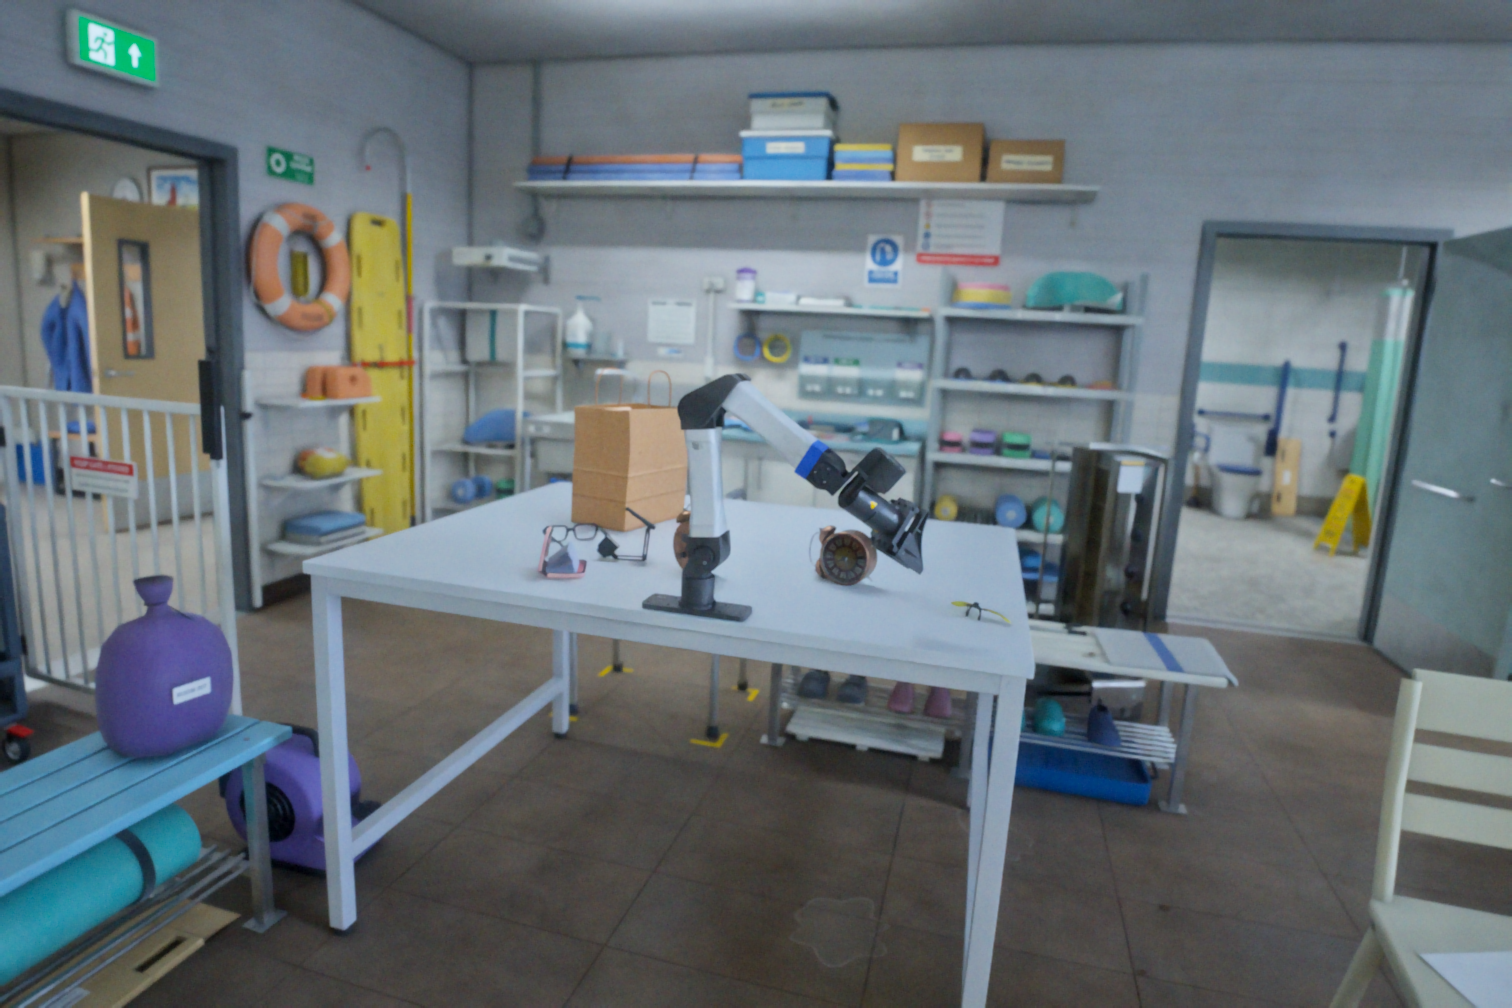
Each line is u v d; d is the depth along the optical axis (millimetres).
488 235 5357
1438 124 3940
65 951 1790
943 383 4278
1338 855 2431
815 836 2429
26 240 6430
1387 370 6406
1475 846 2494
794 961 1925
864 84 4620
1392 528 4242
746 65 4773
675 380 5165
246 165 3733
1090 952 1995
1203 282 4310
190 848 1815
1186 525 7323
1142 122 4286
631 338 5204
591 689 3348
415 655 3582
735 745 2953
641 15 4286
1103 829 2533
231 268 3699
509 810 2472
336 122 4217
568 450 4829
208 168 3631
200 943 1839
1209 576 5611
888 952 1969
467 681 3353
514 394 5472
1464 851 2466
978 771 2404
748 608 1585
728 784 2691
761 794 2642
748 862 2290
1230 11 3773
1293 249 7795
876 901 2153
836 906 2126
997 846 1475
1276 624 4632
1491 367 3490
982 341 4661
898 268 4716
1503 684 1494
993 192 4317
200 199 3683
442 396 5284
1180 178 4279
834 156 4547
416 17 4436
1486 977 1317
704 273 5021
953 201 4585
